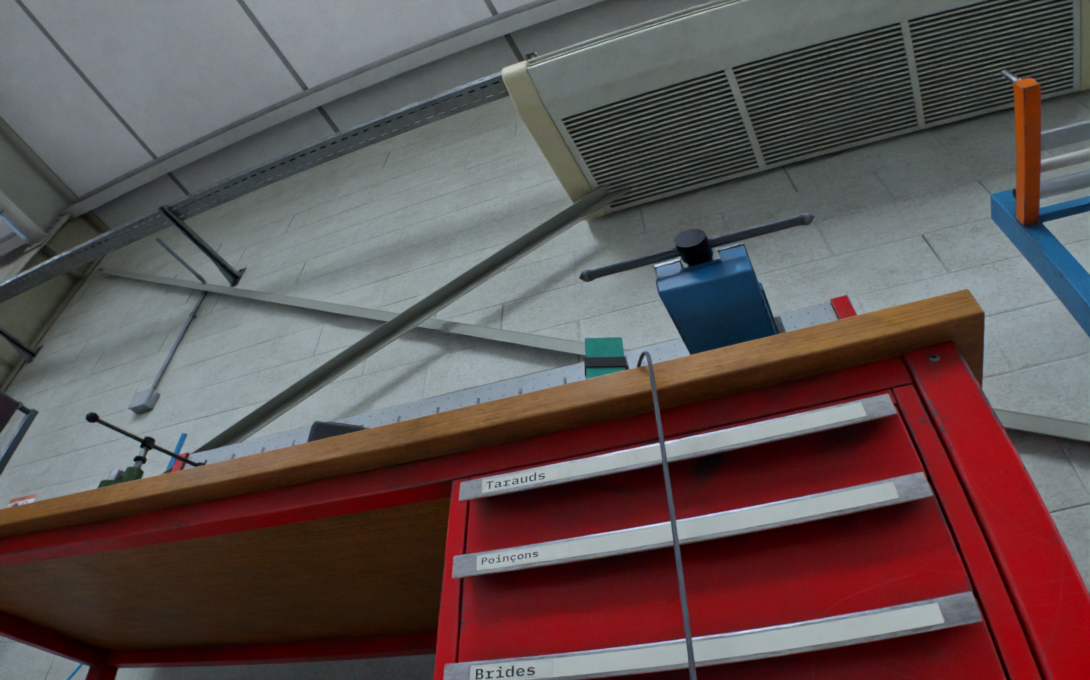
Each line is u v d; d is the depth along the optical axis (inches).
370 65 152.68
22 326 156.87
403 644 50.67
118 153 170.08
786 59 79.48
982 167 78.46
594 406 27.69
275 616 49.00
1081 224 66.50
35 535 38.20
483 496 26.39
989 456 20.83
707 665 18.75
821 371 26.02
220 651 56.23
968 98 82.36
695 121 86.86
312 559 40.01
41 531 38.24
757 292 29.50
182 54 150.30
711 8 77.75
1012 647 16.73
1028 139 49.46
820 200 85.21
